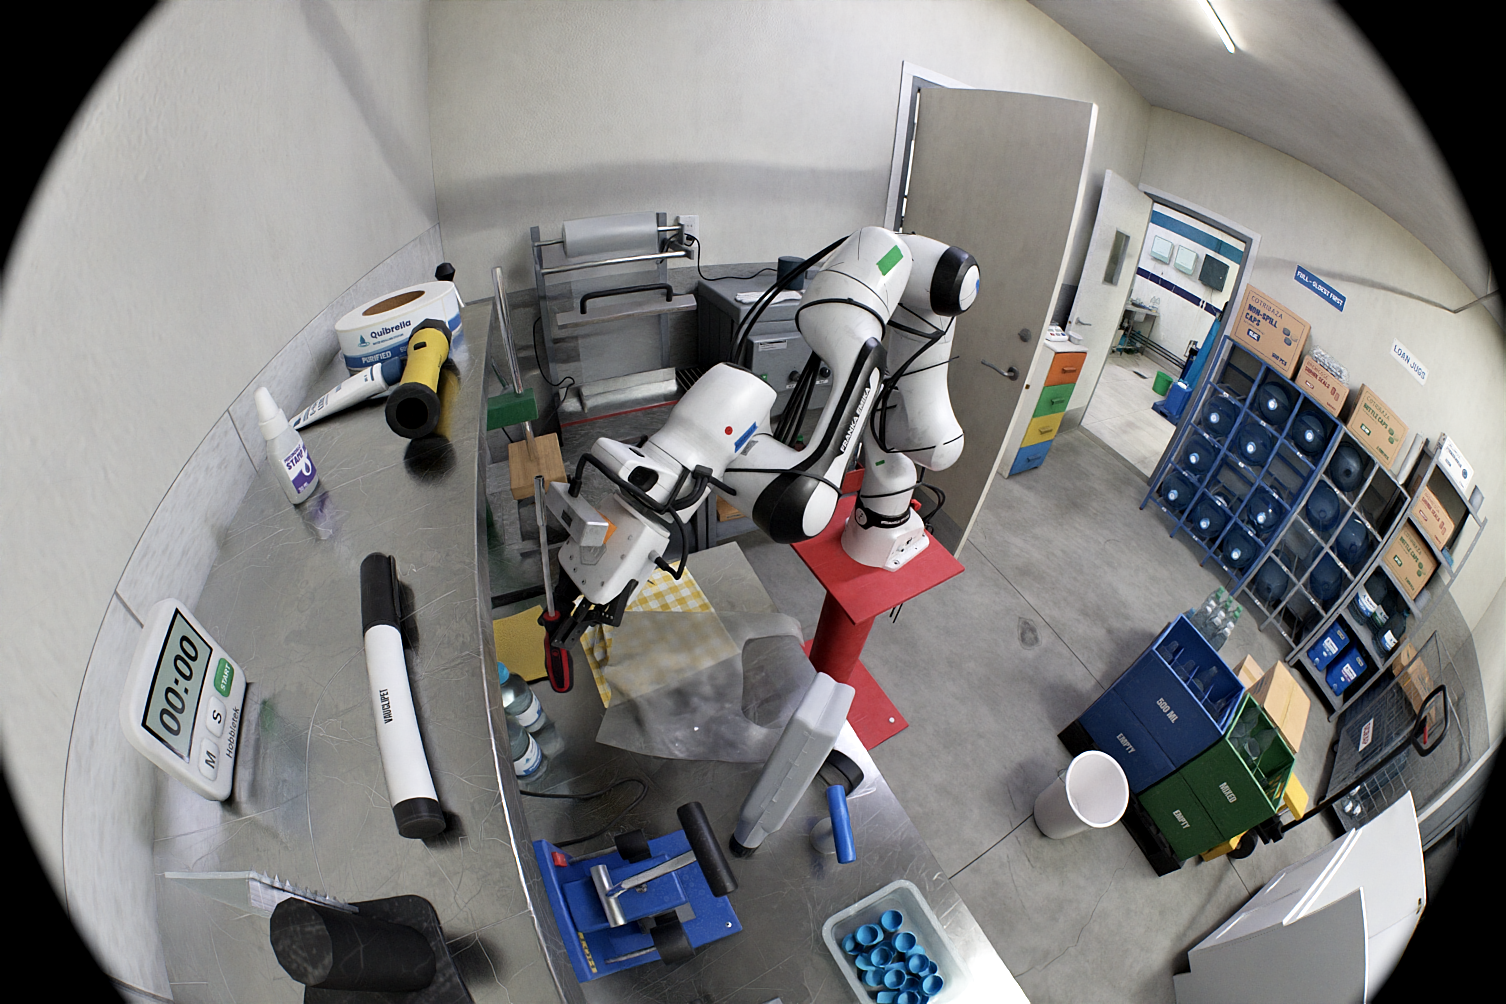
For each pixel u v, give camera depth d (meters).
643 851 0.486
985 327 1.627
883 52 1.238
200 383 0.180
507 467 1.219
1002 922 1.028
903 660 1.817
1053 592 2.101
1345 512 1.346
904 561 1.067
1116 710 1.272
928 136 1.478
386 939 0.068
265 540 0.203
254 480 0.246
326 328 0.412
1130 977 0.738
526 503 1.865
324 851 0.097
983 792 1.391
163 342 0.130
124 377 0.095
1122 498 2.758
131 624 0.096
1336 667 1.269
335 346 0.440
